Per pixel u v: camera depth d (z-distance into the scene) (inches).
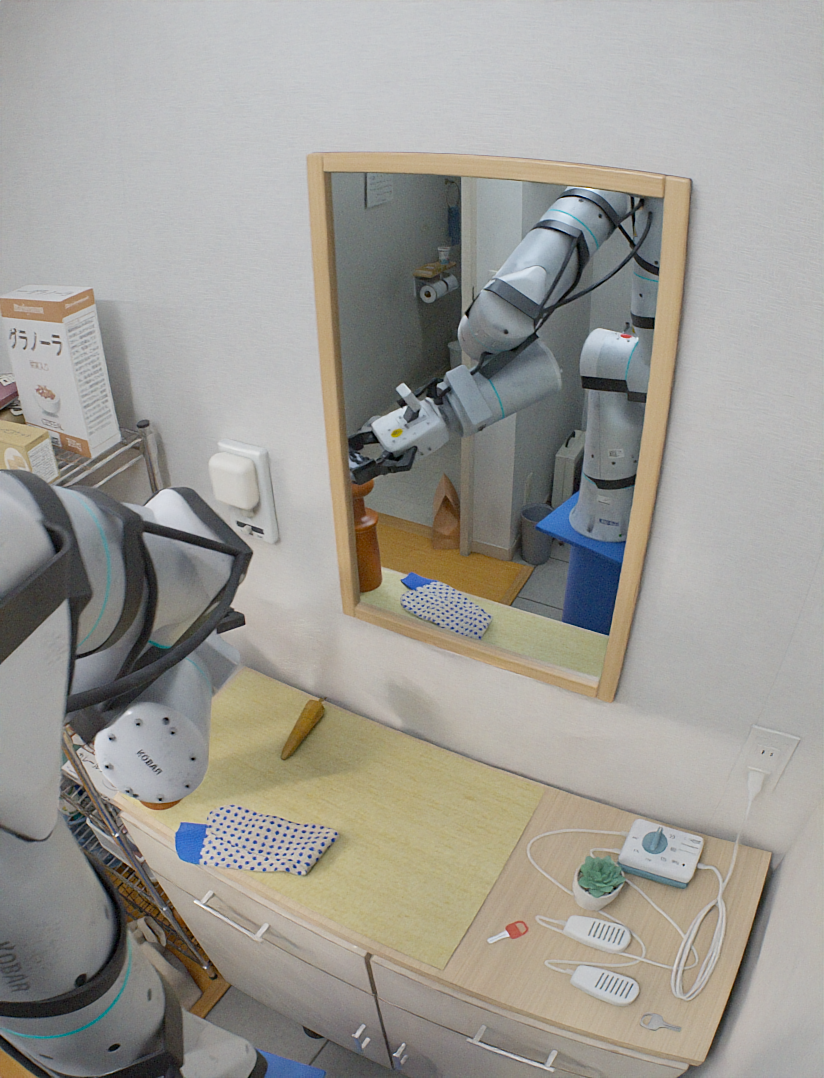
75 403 37.51
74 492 16.09
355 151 28.00
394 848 37.81
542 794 40.63
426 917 33.98
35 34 31.99
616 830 38.12
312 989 42.34
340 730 45.32
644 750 36.83
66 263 40.02
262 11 26.05
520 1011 29.25
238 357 36.88
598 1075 30.12
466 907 34.43
